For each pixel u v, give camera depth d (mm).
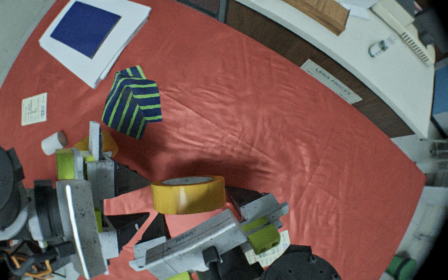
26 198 144
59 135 454
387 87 460
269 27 561
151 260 167
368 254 443
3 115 487
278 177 475
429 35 386
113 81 483
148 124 488
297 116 494
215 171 476
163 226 262
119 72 485
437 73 1344
